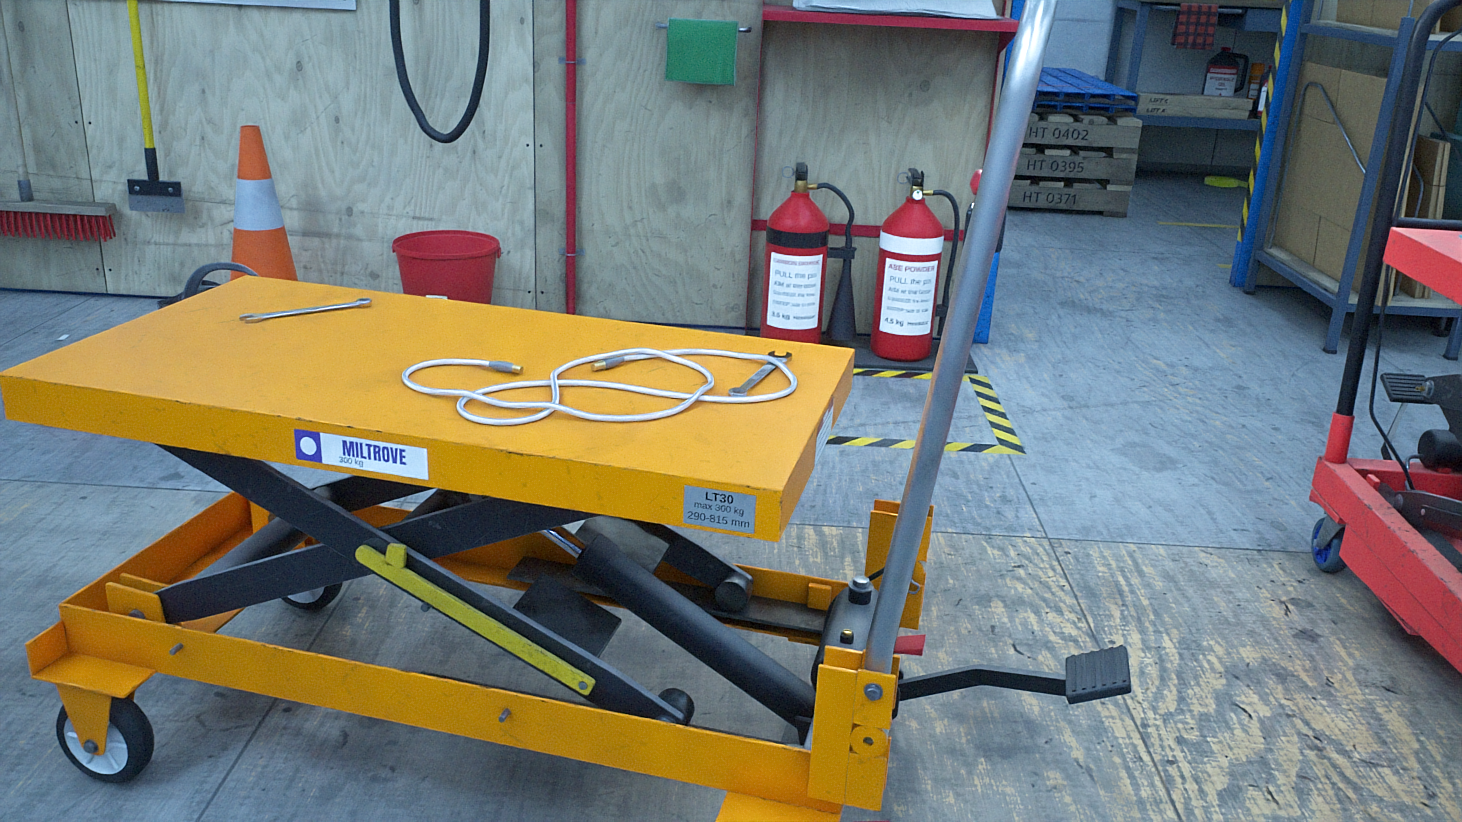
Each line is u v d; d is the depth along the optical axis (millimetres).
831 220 3238
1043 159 4993
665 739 1314
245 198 3021
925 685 1509
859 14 2803
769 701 1458
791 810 1292
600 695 1341
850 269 3118
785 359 1477
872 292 3305
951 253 3096
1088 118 4929
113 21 3122
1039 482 2484
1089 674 1358
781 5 3037
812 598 1622
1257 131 6107
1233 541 2270
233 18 3109
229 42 3130
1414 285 3381
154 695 1675
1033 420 2813
